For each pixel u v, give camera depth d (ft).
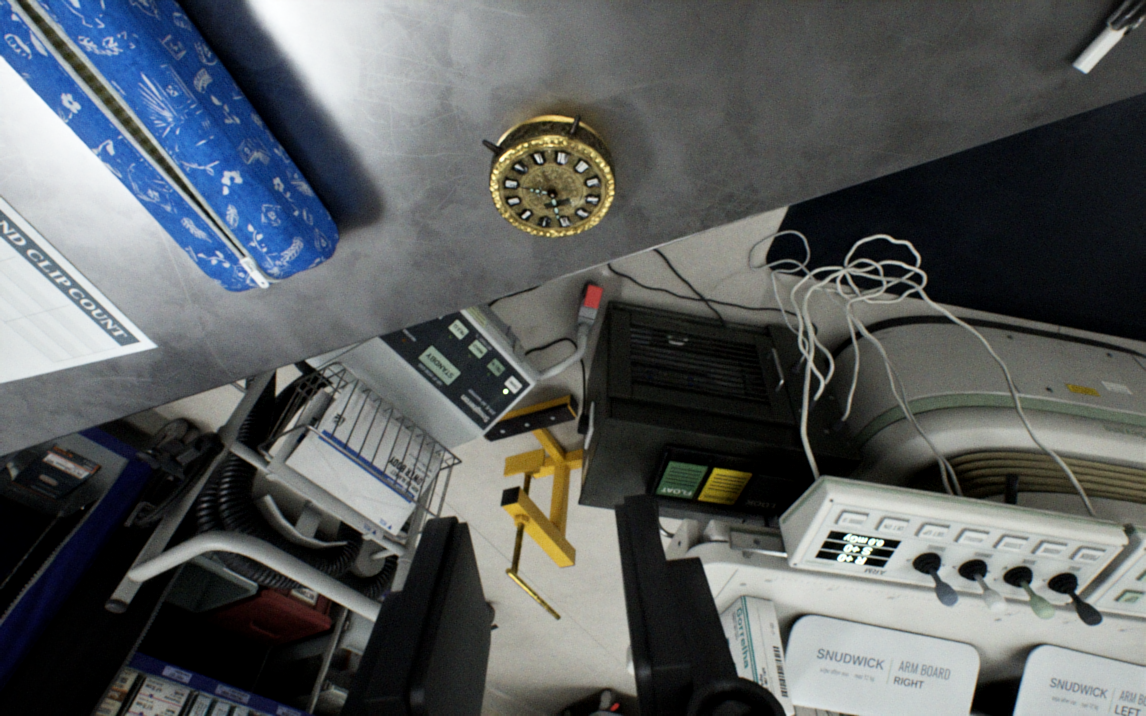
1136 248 4.353
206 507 3.268
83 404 1.851
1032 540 2.609
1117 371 4.600
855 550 2.660
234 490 3.218
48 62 0.949
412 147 1.214
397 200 1.299
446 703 0.281
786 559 2.924
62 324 1.610
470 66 1.099
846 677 3.158
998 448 3.928
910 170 4.045
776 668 2.805
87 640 5.002
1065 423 4.007
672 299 4.962
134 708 5.282
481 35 1.062
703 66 1.077
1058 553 2.626
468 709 0.317
